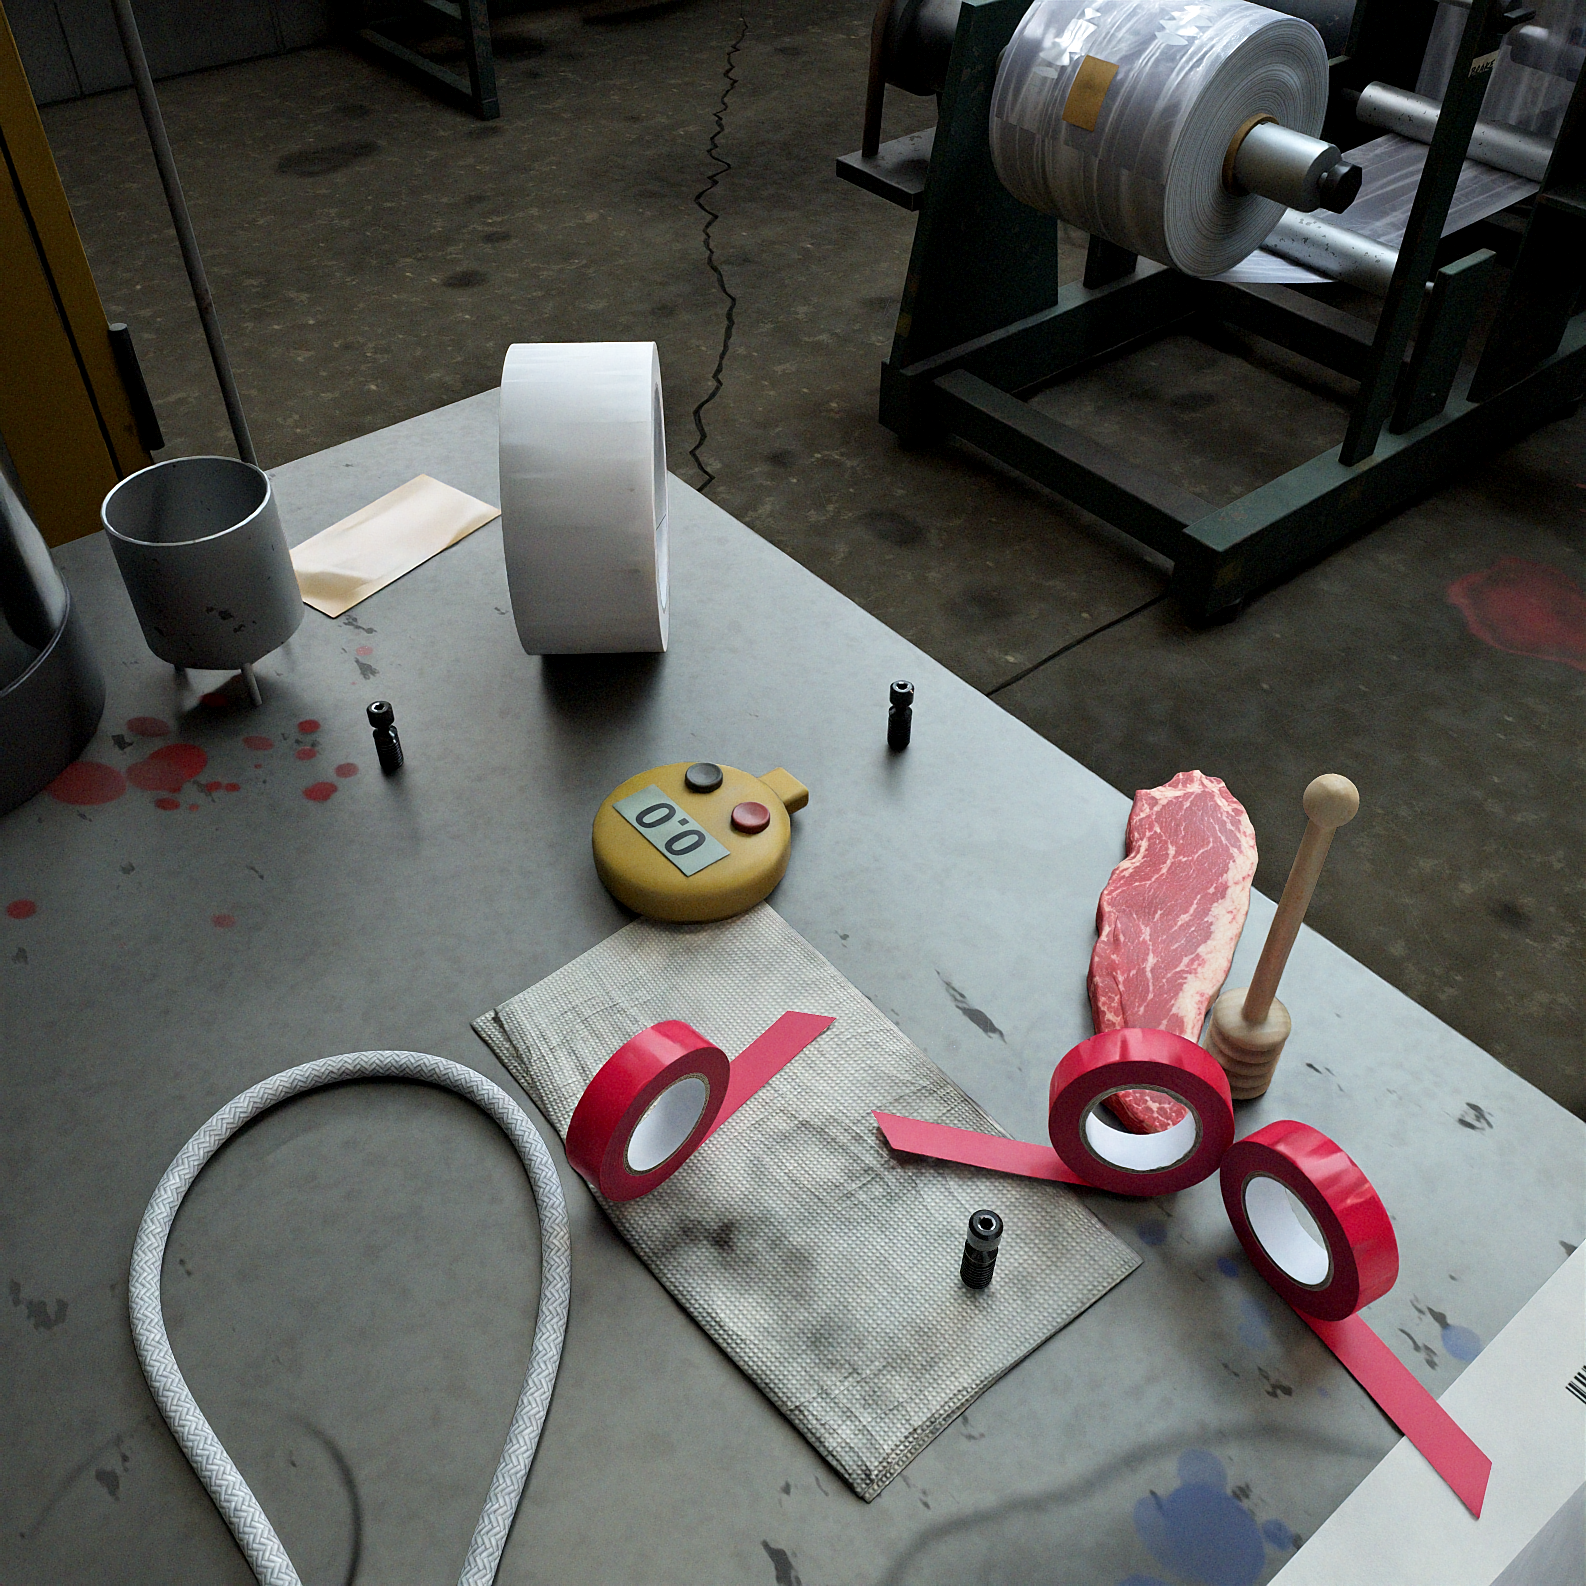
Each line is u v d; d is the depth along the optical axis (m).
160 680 0.539
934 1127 0.400
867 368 2.348
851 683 0.540
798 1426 0.343
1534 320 2.016
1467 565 1.972
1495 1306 0.368
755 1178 0.390
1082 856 0.478
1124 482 1.910
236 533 0.483
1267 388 2.308
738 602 0.574
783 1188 0.388
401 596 0.576
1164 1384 0.354
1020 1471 0.339
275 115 3.113
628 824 0.462
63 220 0.622
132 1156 0.397
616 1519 0.331
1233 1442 0.344
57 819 0.488
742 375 2.329
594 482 0.475
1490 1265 0.376
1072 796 0.498
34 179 0.606
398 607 0.571
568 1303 0.363
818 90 3.235
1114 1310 0.367
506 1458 0.334
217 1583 0.321
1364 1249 0.338
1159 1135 0.390
